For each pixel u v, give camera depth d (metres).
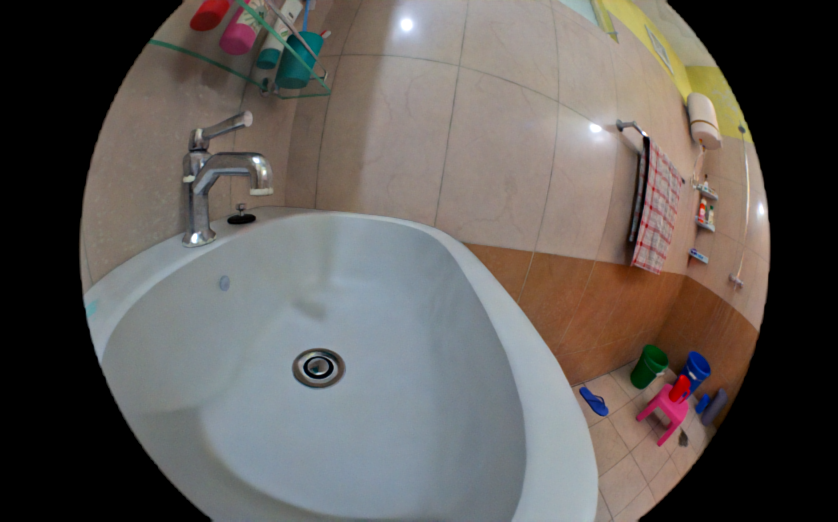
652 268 0.587
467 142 0.473
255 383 0.153
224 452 0.059
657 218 0.503
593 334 0.751
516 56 0.396
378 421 0.161
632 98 0.425
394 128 0.449
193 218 0.130
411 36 0.367
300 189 0.469
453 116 0.450
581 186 0.528
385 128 0.447
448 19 0.350
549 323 0.679
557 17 0.326
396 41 0.369
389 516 0.061
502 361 0.104
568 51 0.380
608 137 0.481
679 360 0.665
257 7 0.072
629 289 0.701
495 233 0.550
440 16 0.345
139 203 0.073
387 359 0.246
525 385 0.078
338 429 0.142
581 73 0.407
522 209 0.536
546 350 0.100
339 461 0.109
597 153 0.498
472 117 0.453
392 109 0.433
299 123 0.416
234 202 0.277
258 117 0.277
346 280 0.380
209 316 0.137
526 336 0.112
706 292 0.555
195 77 0.090
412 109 0.437
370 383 0.206
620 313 0.743
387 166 0.476
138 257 0.072
